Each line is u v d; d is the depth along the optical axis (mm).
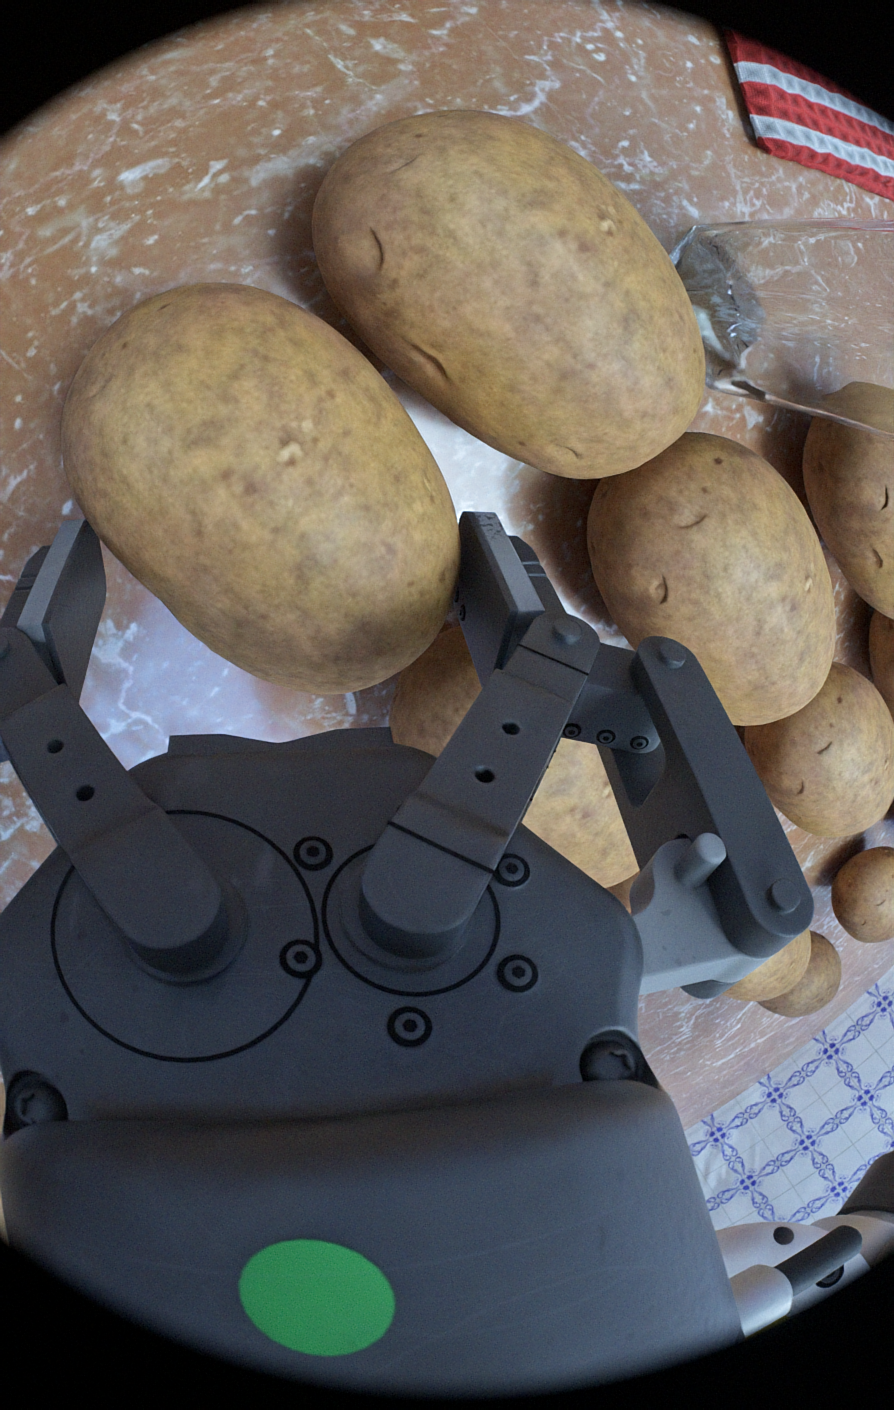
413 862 66
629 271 97
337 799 80
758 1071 629
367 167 88
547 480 181
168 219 113
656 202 144
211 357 91
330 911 69
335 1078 55
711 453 146
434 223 89
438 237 91
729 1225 539
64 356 122
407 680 166
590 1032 63
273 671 125
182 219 114
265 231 123
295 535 104
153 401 90
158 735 181
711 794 89
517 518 185
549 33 105
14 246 100
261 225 122
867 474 161
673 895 85
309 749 86
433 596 123
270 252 127
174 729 182
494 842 69
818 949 350
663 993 375
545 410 115
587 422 117
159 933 54
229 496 98
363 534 109
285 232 125
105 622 160
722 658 160
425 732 158
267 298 99
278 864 72
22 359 117
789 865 82
